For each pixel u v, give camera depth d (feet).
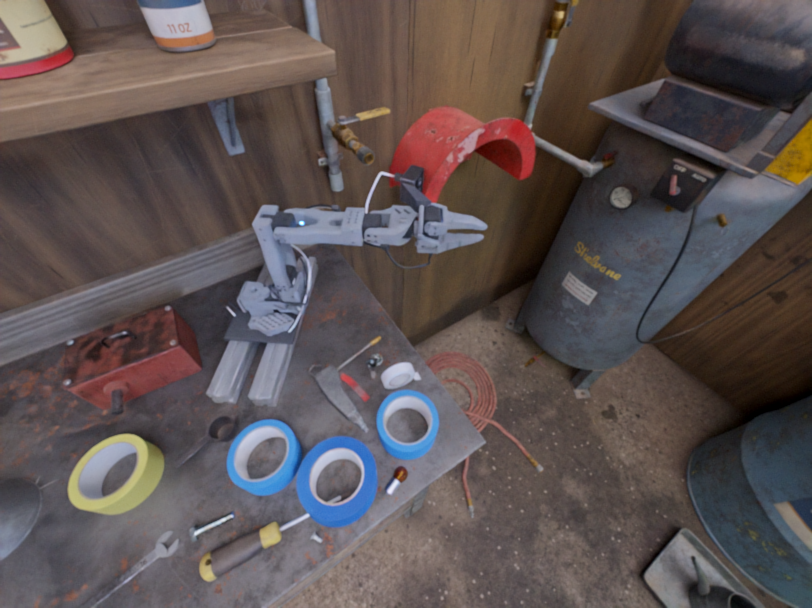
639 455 4.684
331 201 2.839
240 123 2.088
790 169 2.035
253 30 1.508
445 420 1.998
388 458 1.862
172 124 1.905
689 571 3.892
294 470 1.764
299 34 1.478
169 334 1.971
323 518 1.545
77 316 2.241
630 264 3.363
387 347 2.307
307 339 2.339
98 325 2.360
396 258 3.838
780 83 1.946
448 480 4.458
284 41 1.411
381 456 1.868
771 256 4.031
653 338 5.744
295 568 1.559
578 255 3.802
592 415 5.030
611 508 4.280
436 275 4.564
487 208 4.176
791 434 3.357
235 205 2.411
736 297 4.500
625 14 3.278
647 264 3.273
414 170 1.690
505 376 5.412
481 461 4.610
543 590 3.774
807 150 1.948
